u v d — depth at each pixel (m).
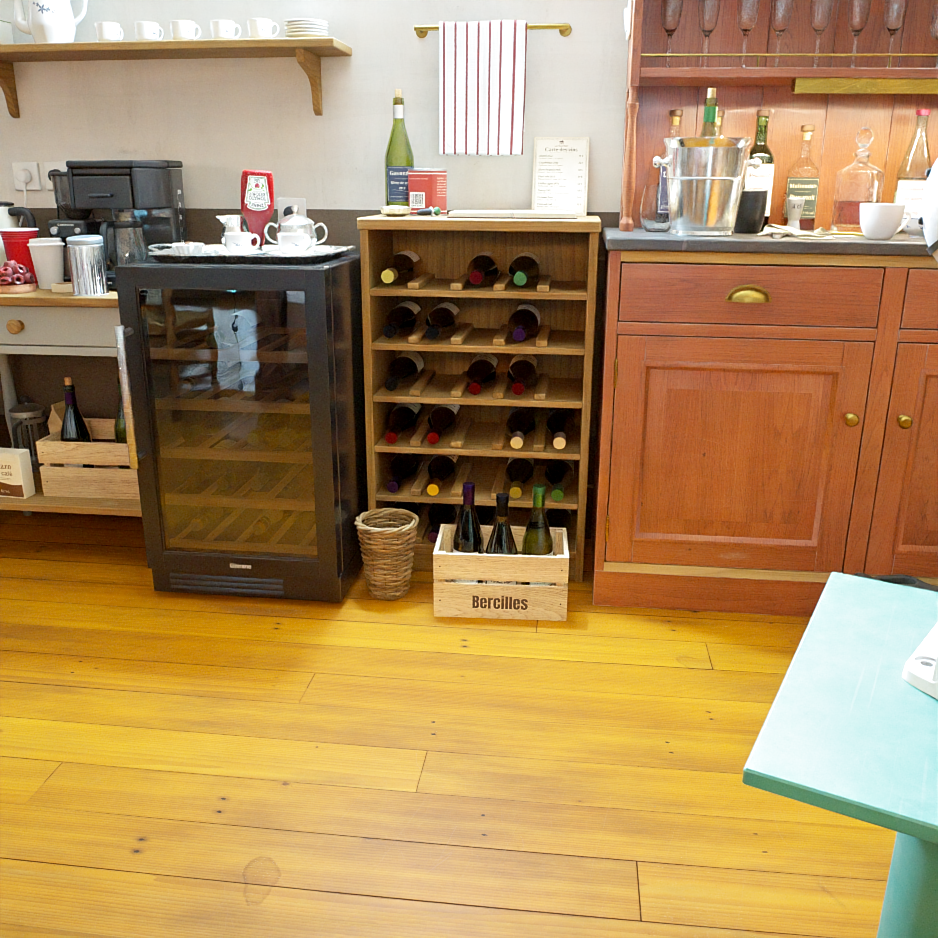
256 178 2.252
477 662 2.028
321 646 2.093
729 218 2.049
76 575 2.457
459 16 2.354
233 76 2.465
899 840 0.667
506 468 2.490
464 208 2.501
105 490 2.494
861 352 2.034
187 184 2.570
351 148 2.487
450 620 2.222
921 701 0.618
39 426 2.845
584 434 2.314
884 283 1.983
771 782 0.540
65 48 2.310
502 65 2.312
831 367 2.049
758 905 1.344
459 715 1.825
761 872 1.409
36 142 2.584
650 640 2.130
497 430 2.491
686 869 1.415
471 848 1.459
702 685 1.939
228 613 2.249
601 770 1.656
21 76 2.532
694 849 1.458
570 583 2.431
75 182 2.266
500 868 1.416
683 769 1.660
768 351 2.058
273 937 1.281
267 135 2.503
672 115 2.257
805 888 1.376
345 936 1.285
